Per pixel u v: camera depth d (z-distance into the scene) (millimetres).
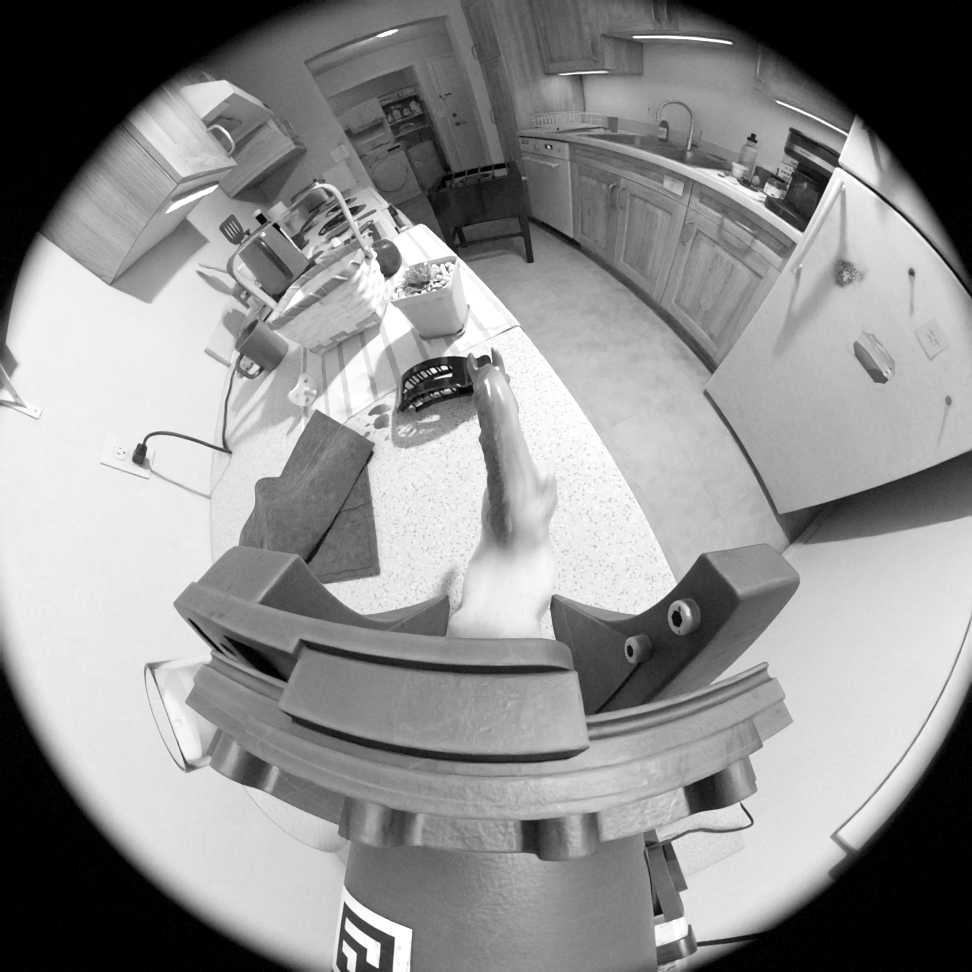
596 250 1333
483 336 317
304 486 301
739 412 910
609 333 1302
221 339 497
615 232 1070
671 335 1223
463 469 278
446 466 283
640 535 226
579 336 1334
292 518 278
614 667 58
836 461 472
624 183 735
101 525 141
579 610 92
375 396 329
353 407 334
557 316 1398
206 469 411
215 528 368
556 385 279
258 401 416
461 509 268
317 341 336
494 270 1627
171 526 288
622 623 59
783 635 452
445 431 294
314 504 289
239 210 562
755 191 315
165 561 253
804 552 699
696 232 646
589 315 1358
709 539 962
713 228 557
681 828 111
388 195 2417
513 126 849
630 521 231
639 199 756
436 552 263
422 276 241
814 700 200
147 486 251
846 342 285
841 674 184
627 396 1196
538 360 292
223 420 438
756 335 626
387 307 381
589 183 909
